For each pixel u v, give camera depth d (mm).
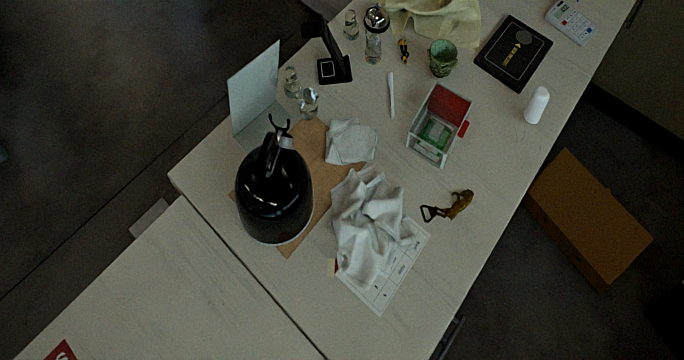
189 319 908
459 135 1075
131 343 882
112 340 884
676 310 1733
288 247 984
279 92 1208
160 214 1028
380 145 1128
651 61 2117
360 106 1189
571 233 1958
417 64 1269
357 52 1288
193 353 875
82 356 868
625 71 2230
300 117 1168
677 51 2016
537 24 1362
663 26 2002
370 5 1389
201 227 1009
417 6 1352
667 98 2155
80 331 891
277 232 947
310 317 915
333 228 1012
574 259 1977
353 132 1135
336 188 1057
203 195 1049
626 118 2355
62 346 876
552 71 1266
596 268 1889
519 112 1190
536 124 1171
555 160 2054
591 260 1903
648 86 2189
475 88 1228
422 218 1030
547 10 1395
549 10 1364
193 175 1076
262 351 880
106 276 948
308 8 2783
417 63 1270
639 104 2268
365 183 1060
